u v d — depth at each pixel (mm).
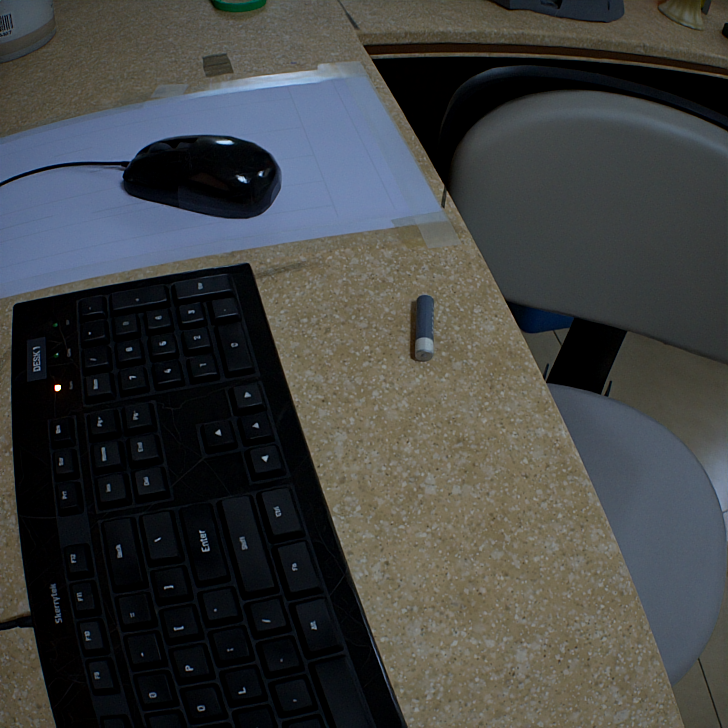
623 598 306
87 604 260
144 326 365
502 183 523
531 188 524
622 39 717
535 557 319
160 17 661
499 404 373
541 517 332
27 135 509
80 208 449
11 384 329
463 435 359
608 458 633
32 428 314
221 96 546
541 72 490
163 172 437
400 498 334
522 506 336
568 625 297
